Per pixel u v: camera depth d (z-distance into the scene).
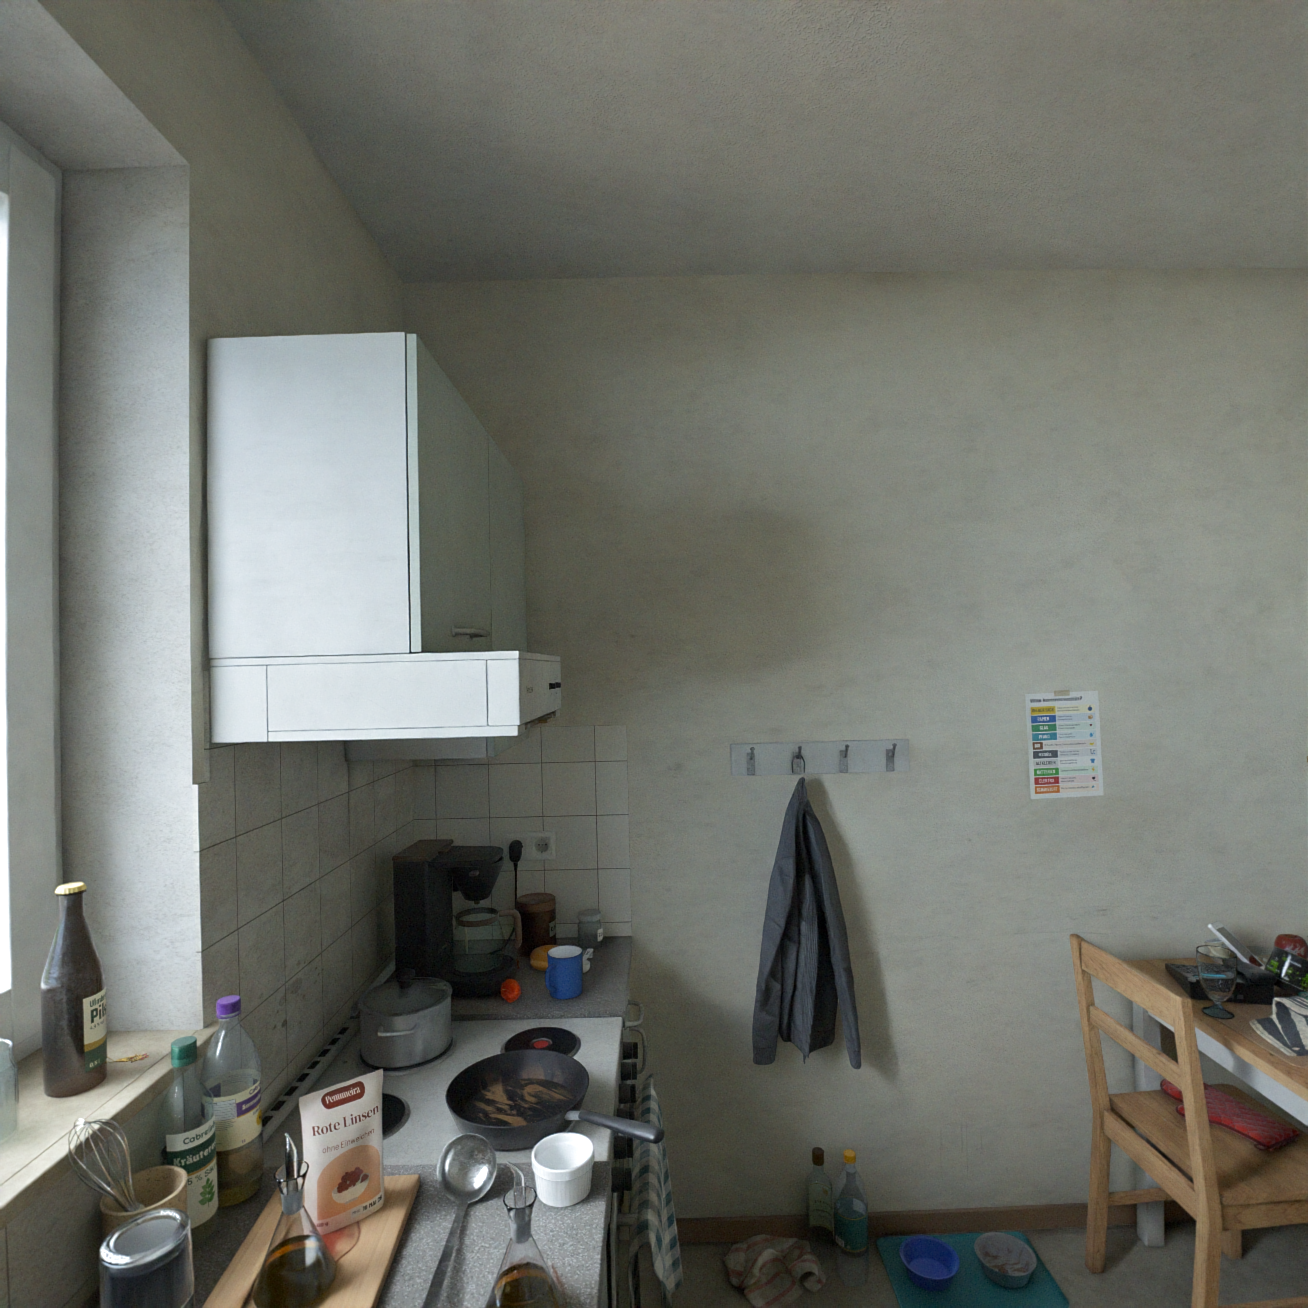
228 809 1.195
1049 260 2.099
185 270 1.132
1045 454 2.138
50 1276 0.809
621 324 2.142
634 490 2.132
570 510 2.130
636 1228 1.176
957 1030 2.101
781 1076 2.097
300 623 1.152
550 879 2.099
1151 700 2.123
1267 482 2.138
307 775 1.470
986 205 1.838
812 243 1.994
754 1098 2.096
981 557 2.131
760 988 1.985
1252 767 2.120
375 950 1.791
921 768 2.117
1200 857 2.114
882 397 2.140
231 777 1.206
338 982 1.581
